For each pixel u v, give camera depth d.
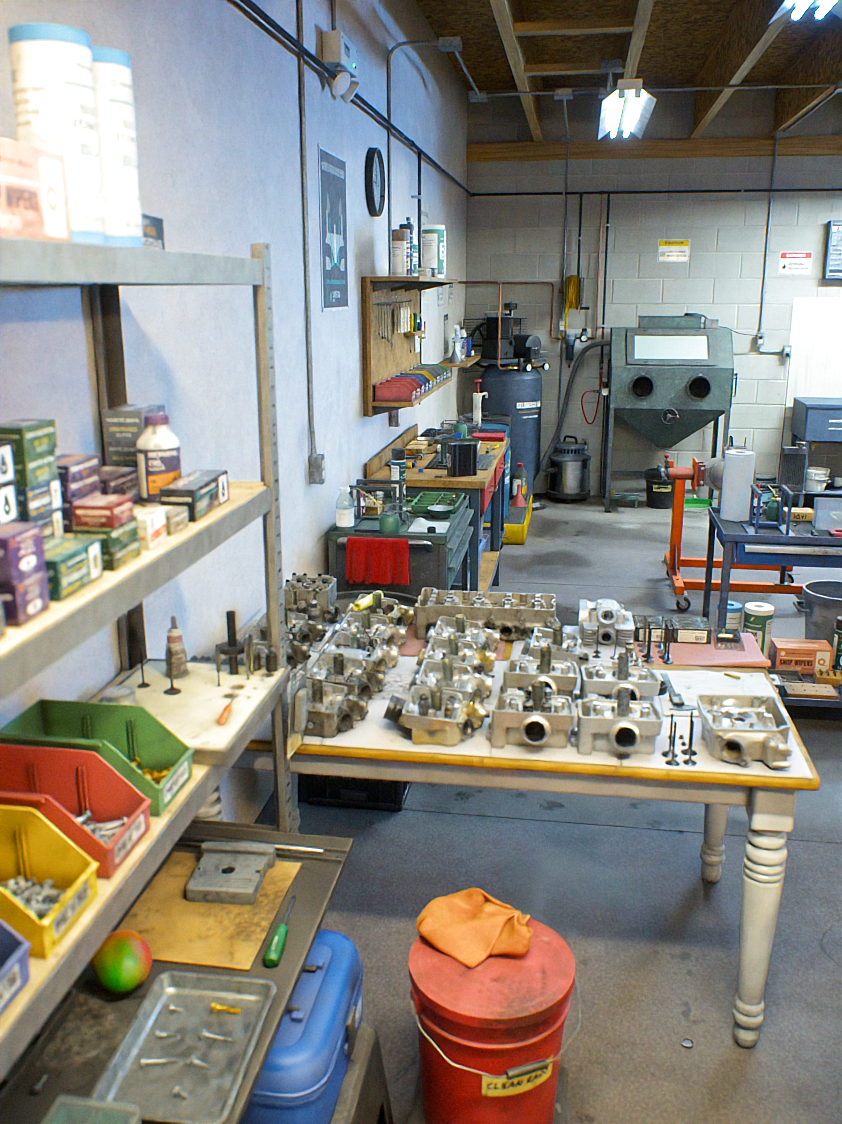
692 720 2.142
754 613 4.253
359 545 3.696
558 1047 1.879
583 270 8.177
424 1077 1.924
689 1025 2.410
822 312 7.961
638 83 4.414
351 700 2.297
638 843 3.211
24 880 1.360
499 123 7.995
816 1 3.052
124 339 2.123
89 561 1.321
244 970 1.741
